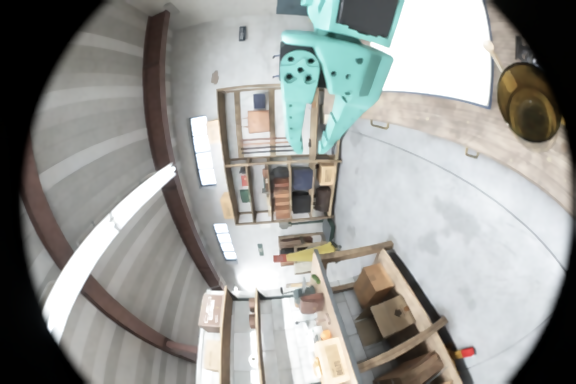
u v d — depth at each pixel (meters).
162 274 1.733
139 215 1.449
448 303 0.744
